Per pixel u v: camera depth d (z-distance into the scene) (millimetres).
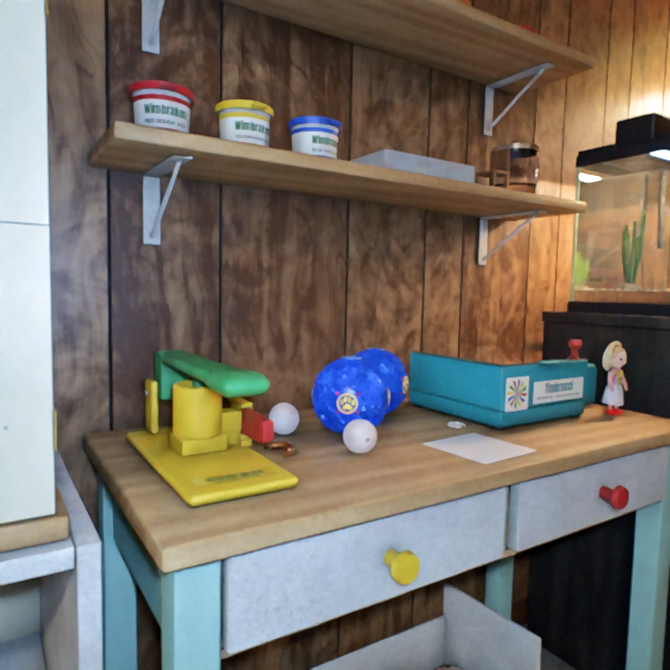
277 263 858
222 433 624
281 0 768
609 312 1062
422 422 826
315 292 900
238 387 497
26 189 387
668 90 1421
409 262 1001
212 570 455
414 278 1011
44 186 393
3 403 390
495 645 925
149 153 623
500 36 861
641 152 1004
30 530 404
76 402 718
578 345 952
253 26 807
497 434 766
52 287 692
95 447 662
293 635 930
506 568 1132
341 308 930
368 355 846
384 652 948
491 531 631
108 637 708
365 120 925
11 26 375
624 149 1030
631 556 1016
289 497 517
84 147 699
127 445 673
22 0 377
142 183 741
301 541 492
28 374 397
